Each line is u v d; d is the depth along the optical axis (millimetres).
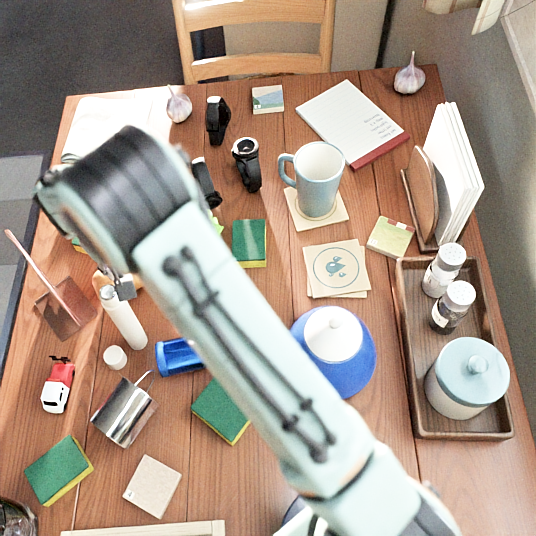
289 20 1140
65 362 740
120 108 994
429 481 628
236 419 667
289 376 279
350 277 759
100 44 2318
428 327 711
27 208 1916
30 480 663
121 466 681
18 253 1823
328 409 285
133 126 257
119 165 247
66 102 1029
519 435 640
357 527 288
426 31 1246
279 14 1133
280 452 307
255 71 1249
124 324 675
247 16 1145
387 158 866
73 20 2427
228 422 667
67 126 996
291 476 298
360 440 288
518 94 799
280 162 793
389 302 744
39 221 894
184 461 674
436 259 675
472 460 633
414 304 729
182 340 700
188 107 939
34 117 2145
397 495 298
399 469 298
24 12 2505
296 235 817
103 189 242
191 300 255
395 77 918
